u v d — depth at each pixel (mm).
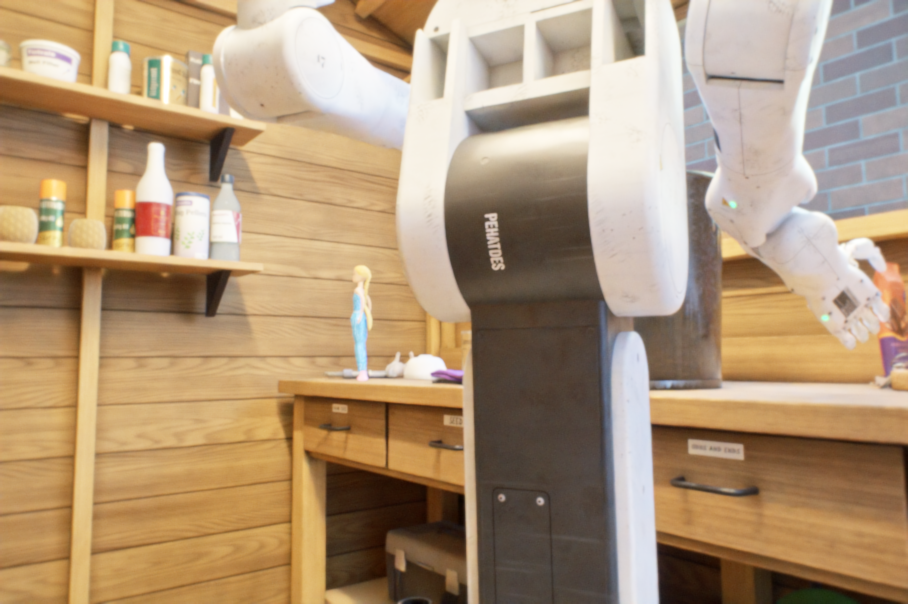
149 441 1694
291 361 1945
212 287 1736
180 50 1821
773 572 1354
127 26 1742
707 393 919
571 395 480
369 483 2070
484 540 505
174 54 1810
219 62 594
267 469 1875
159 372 1721
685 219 545
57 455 1569
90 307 1606
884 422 664
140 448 1679
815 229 764
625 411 470
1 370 1516
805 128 2350
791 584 1324
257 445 1863
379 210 2173
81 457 1569
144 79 1636
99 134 1649
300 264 1987
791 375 1292
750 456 802
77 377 1607
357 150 2140
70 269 1616
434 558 1635
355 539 2025
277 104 602
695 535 855
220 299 1736
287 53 562
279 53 564
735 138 615
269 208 1942
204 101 1677
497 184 474
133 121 1664
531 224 460
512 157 478
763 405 763
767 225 745
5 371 1520
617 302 471
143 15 1769
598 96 458
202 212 1682
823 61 2313
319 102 597
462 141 521
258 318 1895
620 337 498
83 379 1585
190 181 1809
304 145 2027
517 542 493
